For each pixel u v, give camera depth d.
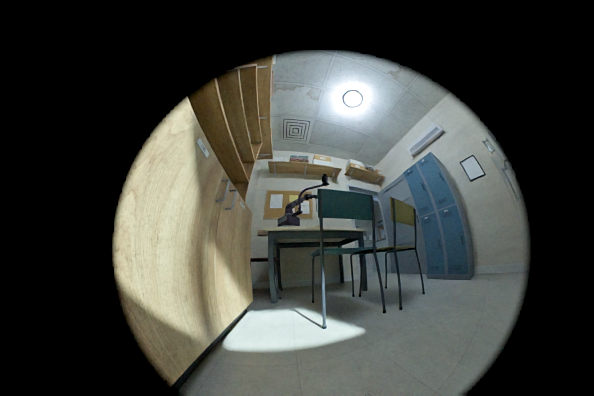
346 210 0.658
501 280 0.316
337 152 2.148
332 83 0.609
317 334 0.478
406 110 0.839
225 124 0.278
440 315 0.394
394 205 0.685
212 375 0.140
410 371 0.173
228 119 0.358
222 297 0.370
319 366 0.271
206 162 0.223
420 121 0.938
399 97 0.637
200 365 0.153
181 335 0.122
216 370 0.166
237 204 0.542
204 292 0.266
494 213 0.476
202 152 0.186
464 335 0.188
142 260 0.070
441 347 0.205
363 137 1.675
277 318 0.650
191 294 0.205
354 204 0.667
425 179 1.086
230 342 0.336
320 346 0.384
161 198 0.104
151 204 0.081
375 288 1.245
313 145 1.923
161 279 0.114
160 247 0.119
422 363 0.182
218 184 0.331
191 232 0.226
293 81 0.541
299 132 1.541
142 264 0.070
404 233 1.912
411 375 0.157
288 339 0.432
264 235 1.682
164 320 0.093
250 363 0.249
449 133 0.625
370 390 0.152
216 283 0.346
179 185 0.148
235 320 0.522
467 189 0.761
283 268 1.704
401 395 0.108
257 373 0.211
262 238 1.675
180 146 0.099
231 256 0.496
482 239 0.681
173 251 0.159
